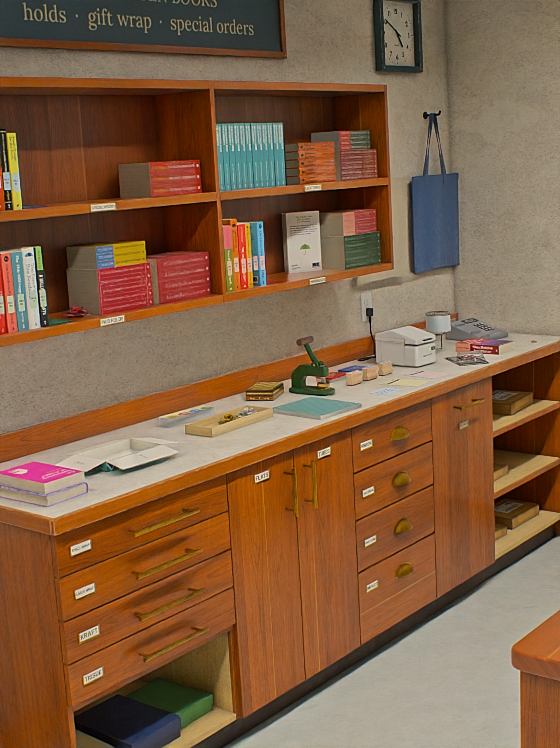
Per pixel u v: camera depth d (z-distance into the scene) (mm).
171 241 3682
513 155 4846
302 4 4171
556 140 4709
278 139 3783
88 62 3410
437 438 4057
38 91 3124
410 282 4870
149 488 2930
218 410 3784
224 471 3152
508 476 4691
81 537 2789
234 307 4006
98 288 3242
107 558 2874
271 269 4132
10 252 2984
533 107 4748
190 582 3107
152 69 3615
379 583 3836
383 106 4194
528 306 4930
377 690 3678
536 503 4967
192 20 3727
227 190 3606
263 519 3331
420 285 4933
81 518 2758
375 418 3709
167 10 3636
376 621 3840
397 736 3377
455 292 5150
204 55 3794
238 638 3283
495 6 4773
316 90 3869
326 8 4283
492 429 4368
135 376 3660
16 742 2993
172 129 3591
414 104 4794
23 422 3325
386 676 3774
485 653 3901
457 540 4224
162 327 3738
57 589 2755
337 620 3662
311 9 4214
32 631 2851
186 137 3560
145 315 3327
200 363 3892
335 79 4358
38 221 3299
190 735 3215
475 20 4844
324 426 3495
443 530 4139
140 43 3557
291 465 3415
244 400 3918
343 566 3665
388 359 4403
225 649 3307
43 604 2800
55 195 3340
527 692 2194
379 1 4487
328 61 4316
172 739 3187
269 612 3386
